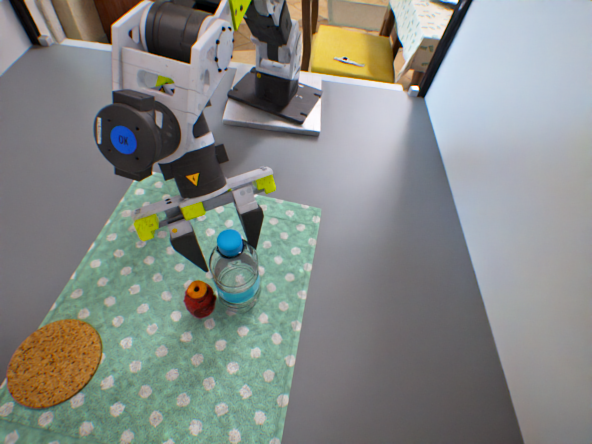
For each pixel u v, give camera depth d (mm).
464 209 602
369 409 416
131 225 525
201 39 280
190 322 449
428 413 421
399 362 453
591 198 361
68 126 640
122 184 574
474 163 587
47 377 388
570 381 361
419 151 714
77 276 468
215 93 751
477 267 546
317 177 636
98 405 383
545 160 430
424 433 407
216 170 365
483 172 558
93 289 460
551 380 385
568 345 368
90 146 617
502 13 555
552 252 403
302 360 441
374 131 736
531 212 443
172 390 400
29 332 423
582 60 391
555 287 393
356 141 710
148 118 269
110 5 1972
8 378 383
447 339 480
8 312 434
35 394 377
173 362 418
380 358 453
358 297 502
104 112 268
